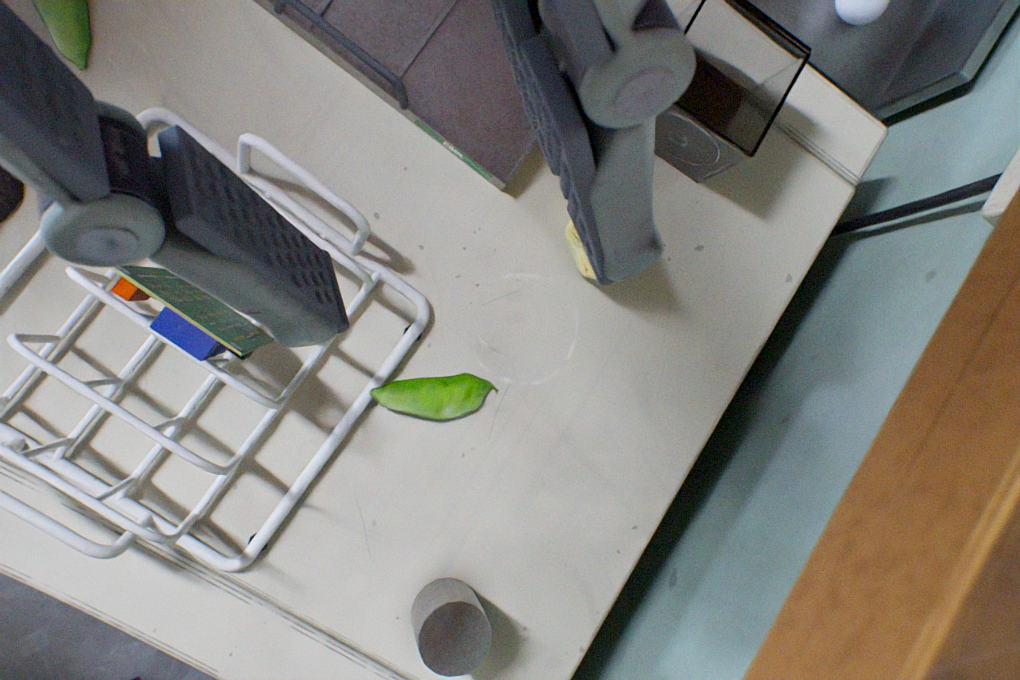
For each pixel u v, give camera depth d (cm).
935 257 55.0
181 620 48.5
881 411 50.3
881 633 7.5
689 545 60.8
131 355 48.0
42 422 46.9
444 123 52.1
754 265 57.2
